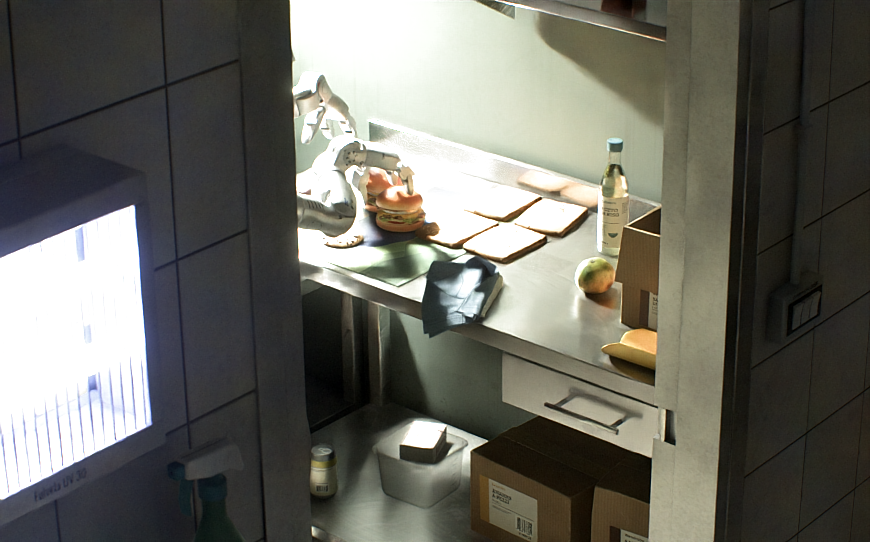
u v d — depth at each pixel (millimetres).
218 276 2320
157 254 2235
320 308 5265
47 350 2089
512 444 4534
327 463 4677
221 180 2283
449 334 4986
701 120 3137
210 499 2270
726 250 3186
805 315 3360
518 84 4586
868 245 3560
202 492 2270
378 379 5098
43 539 2211
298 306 2436
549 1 4113
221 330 2347
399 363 5136
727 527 3417
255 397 2422
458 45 4666
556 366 3920
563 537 4379
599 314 4051
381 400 5118
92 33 2079
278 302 2403
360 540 4556
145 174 2010
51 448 2062
